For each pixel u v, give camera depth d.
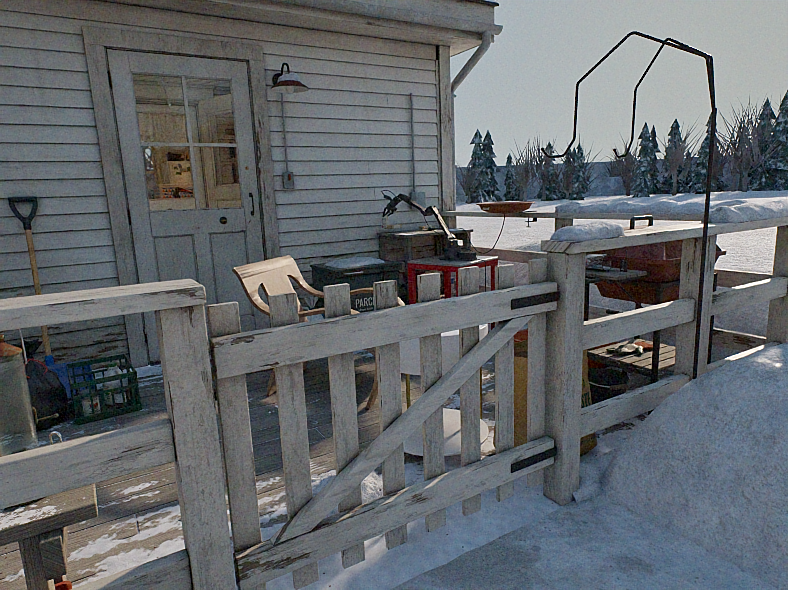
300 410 1.330
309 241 4.125
